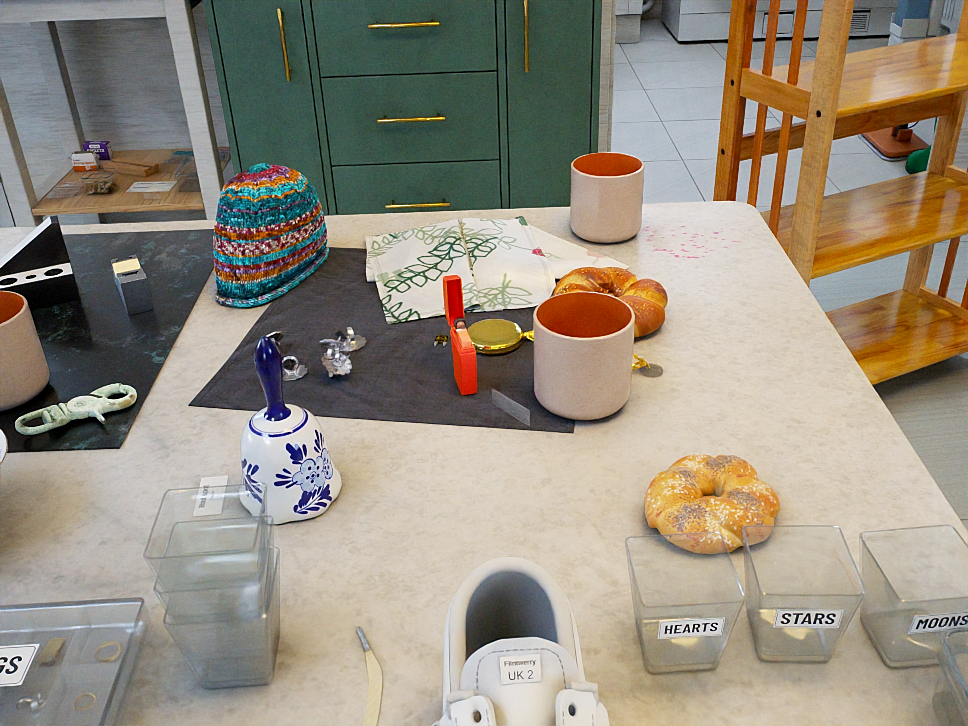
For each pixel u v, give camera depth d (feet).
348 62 7.375
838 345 2.842
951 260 7.294
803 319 2.981
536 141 7.722
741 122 6.030
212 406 2.671
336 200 7.959
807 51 15.400
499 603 1.707
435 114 7.595
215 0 7.125
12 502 2.345
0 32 8.861
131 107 9.241
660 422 2.539
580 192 3.424
